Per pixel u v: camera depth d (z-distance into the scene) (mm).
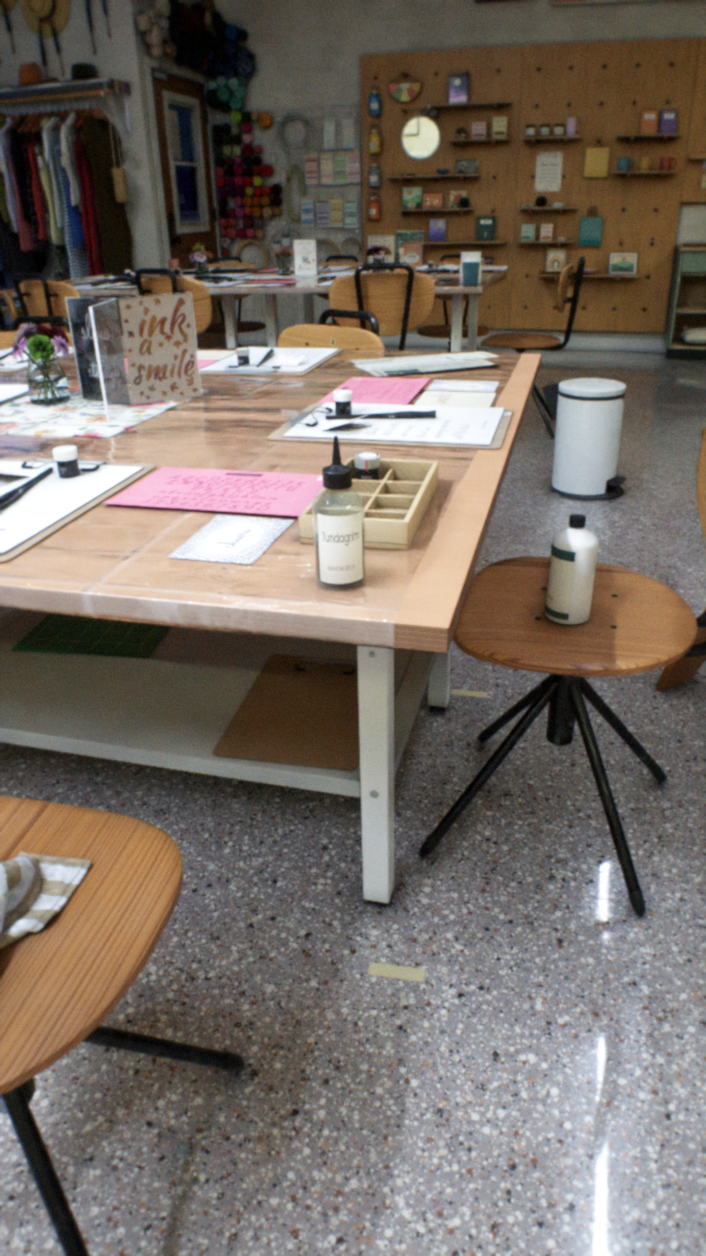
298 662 1586
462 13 5706
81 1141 1032
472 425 1225
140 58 5355
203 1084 1103
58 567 787
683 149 5712
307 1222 942
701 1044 1134
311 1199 965
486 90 5852
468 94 5859
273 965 1281
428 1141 1026
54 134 5282
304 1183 982
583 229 6093
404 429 1212
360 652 1153
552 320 6482
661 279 6144
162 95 5695
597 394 3062
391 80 5974
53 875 813
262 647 1664
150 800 1651
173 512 921
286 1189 976
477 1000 1214
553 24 5601
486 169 6098
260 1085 1100
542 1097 1074
